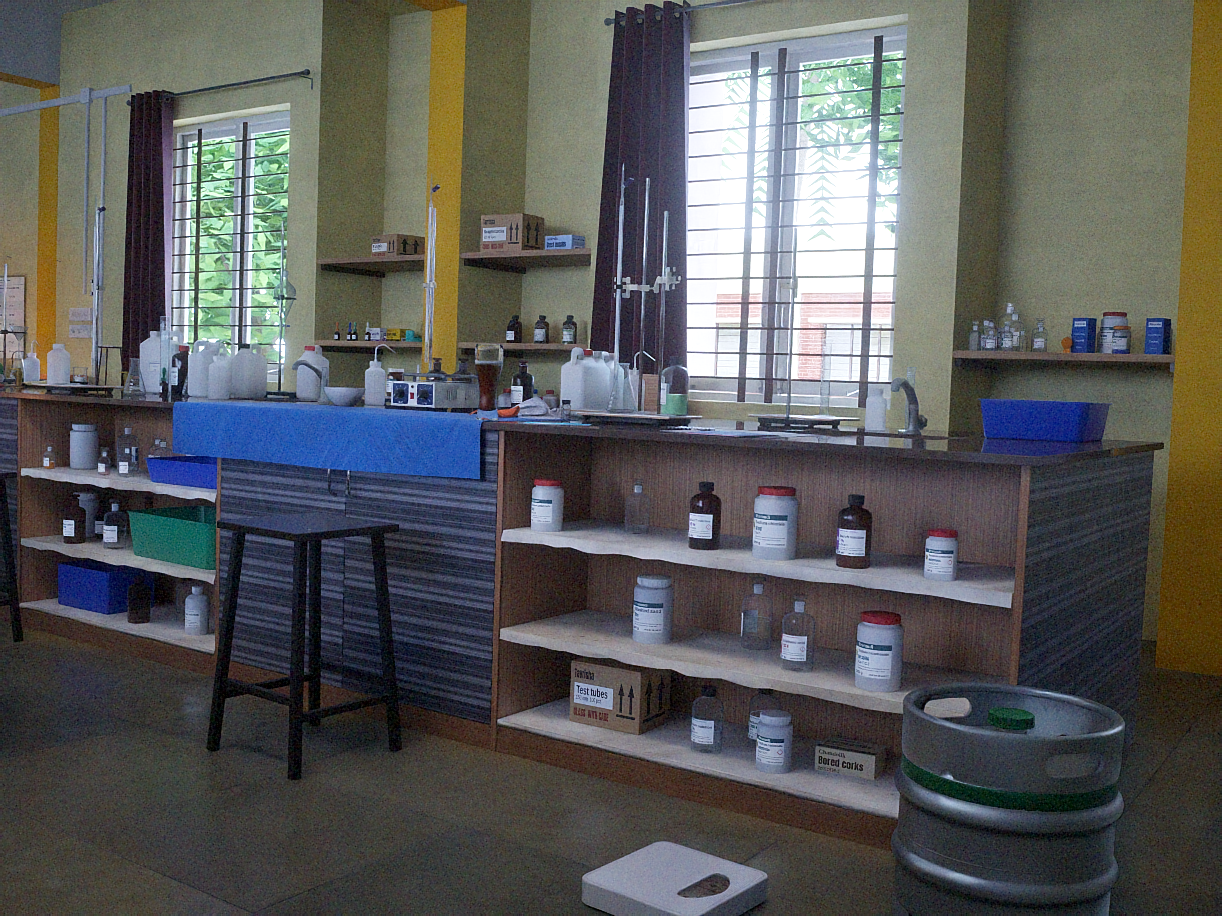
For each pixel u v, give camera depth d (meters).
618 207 5.842
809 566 2.842
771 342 5.612
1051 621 2.748
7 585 4.412
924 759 2.257
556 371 6.958
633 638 3.245
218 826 2.727
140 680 3.964
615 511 3.607
